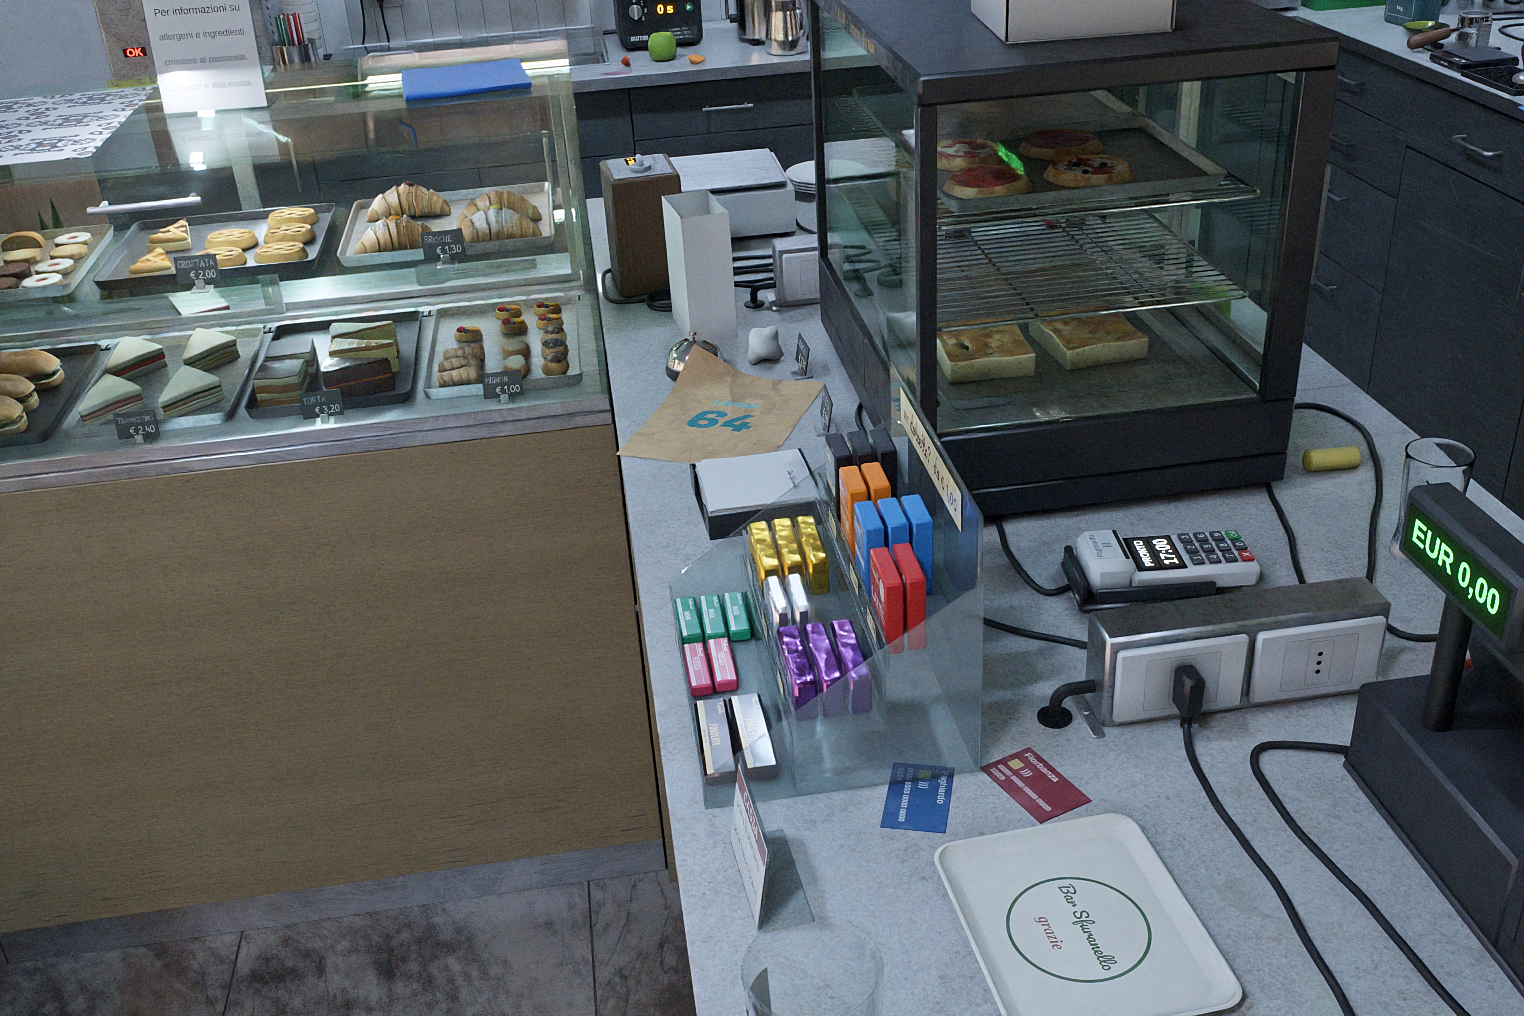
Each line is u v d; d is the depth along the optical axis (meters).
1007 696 1.365
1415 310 3.534
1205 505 1.654
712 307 2.131
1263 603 1.305
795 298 2.243
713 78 3.747
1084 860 1.165
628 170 2.272
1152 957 1.073
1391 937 1.078
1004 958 1.081
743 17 3.927
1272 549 1.564
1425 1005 1.027
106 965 2.508
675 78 3.734
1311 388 1.903
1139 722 1.320
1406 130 3.480
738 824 1.179
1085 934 1.097
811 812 1.239
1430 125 3.377
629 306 2.298
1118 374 1.671
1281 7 3.926
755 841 1.121
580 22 4.224
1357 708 1.205
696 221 2.064
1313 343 4.056
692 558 1.616
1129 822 1.189
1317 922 1.100
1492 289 3.223
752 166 2.589
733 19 3.965
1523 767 1.095
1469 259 3.294
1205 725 1.311
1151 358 1.705
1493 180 3.170
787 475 1.701
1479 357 3.301
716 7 4.258
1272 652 1.289
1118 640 1.271
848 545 1.362
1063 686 1.316
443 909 2.579
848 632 1.294
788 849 1.201
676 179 2.248
